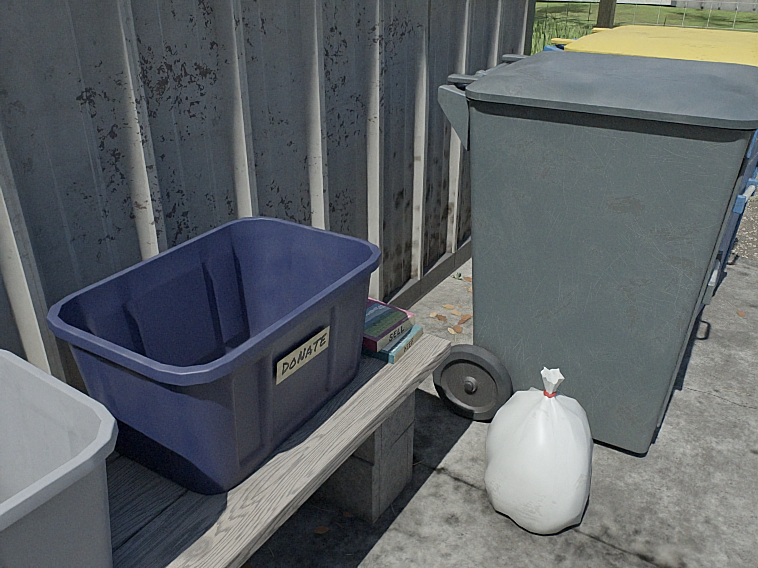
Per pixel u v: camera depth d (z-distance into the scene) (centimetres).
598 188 157.7
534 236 171.7
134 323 133.4
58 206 129.0
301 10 174.2
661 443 194.8
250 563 156.9
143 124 137.6
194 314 145.9
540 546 161.6
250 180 169.5
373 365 154.7
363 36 200.6
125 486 120.2
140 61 136.9
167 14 140.0
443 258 285.7
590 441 165.5
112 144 136.2
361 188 220.7
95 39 127.4
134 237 146.6
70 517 86.4
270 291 161.3
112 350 105.5
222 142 162.4
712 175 144.1
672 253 156.0
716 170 143.2
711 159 142.7
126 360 104.2
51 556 86.0
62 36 121.6
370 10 198.3
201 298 147.0
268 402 119.8
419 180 249.1
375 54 204.2
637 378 175.6
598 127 151.4
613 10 444.2
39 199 125.7
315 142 190.4
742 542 162.8
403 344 158.1
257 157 174.4
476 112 164.3
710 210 147.5
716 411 208.2
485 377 196.0
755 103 140.3
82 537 89.5
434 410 208.3
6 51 114.2
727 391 217.5
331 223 210.9
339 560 157.8
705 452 191.5
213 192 163.2
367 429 136.5
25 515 80.1
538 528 160.2
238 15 152.5
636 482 180.8
